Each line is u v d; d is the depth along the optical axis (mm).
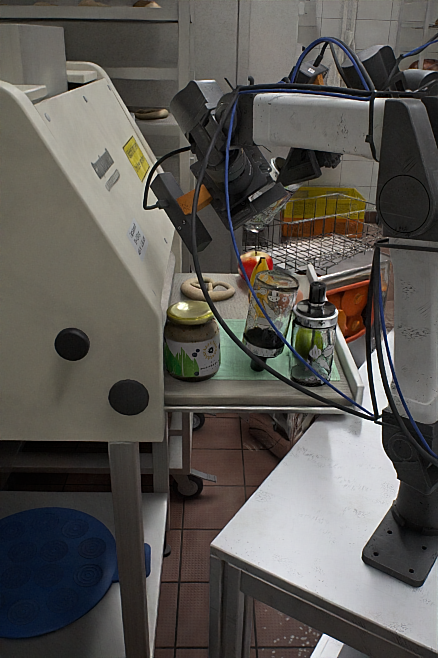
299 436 2077
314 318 858
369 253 2059
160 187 874
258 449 2192
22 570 1355
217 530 1824
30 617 1244
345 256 1898
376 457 820
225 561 681
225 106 696
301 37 4314
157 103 1966
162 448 1556
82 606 1273
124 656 1184
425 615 593
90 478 2026
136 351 798
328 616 618
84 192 723
